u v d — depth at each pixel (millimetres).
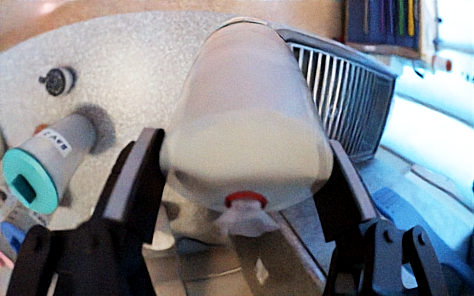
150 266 425
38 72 172
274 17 1079
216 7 942
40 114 203
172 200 388
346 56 235
